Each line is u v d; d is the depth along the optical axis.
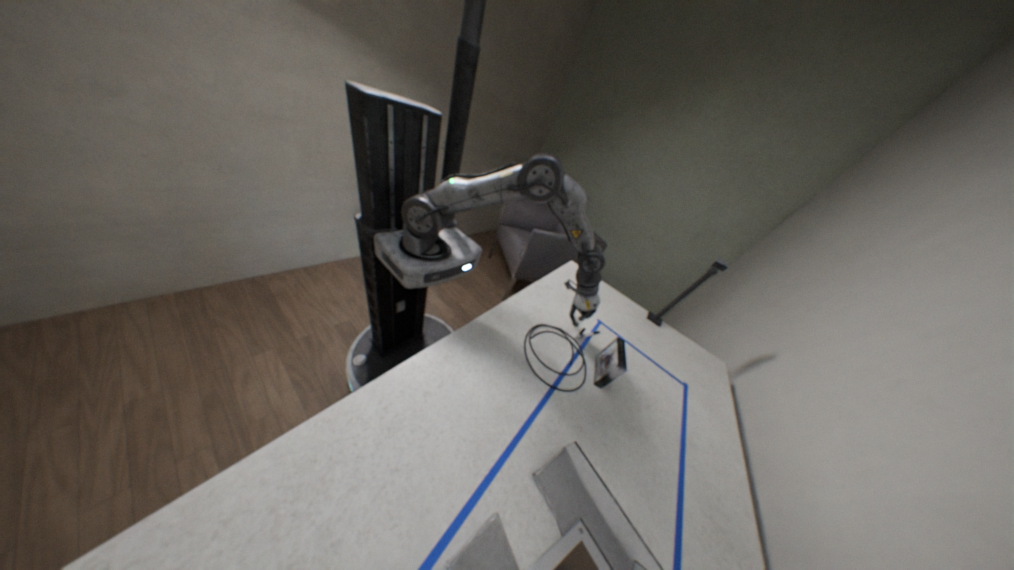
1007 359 0.398
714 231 1.863
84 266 0.897
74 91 0.690
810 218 1.321
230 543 0.249
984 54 1.052
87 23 0.647
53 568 0.562
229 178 1.024
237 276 1.275
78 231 0.840
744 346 0.989
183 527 0.247
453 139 0.578
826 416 0.557
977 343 0.441
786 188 1.552
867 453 0.455
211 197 1.021
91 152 0.766
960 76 1.099
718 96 1.605
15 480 0.632
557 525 0.347
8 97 0.635
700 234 1.927
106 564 0.219
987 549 0.302
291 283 1.379
